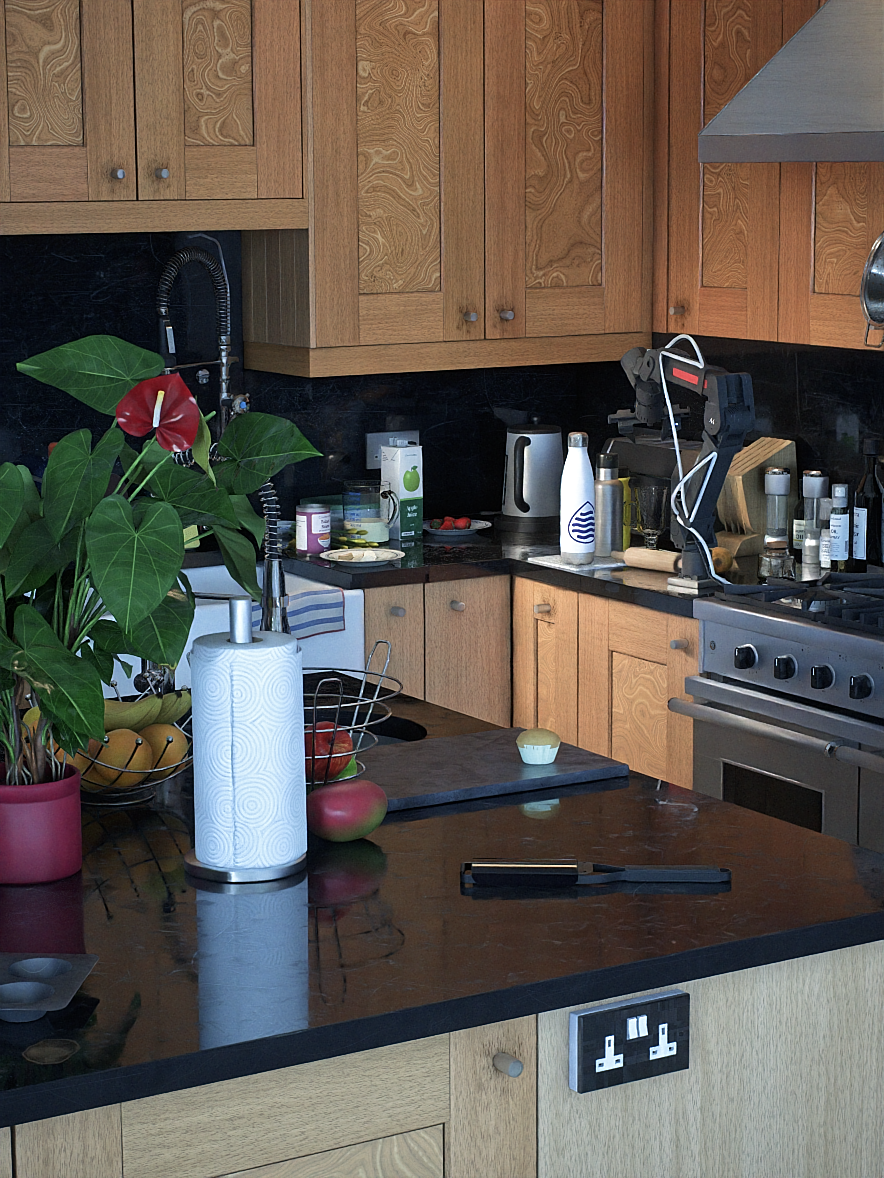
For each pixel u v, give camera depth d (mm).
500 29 5740
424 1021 2602
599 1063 2751
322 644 5336
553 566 5436
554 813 3364
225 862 3058
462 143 5728
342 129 5563
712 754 4992
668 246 6003
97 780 3422
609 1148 2798
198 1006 2599
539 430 5925
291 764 3067
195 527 5684
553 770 3531
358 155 5601
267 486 3817
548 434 5933
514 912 2920
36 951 2786
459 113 5714
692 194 5900
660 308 6043
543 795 3461
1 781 3126
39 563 3090
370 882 3046
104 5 5234
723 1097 2876
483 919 2893
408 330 5721
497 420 6263
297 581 5583
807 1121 2948
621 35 5914
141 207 5338
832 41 4790
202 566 5686
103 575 2844
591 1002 2757
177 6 5319
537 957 2753
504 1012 2654
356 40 5560
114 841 3239
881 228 5359
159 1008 2594
